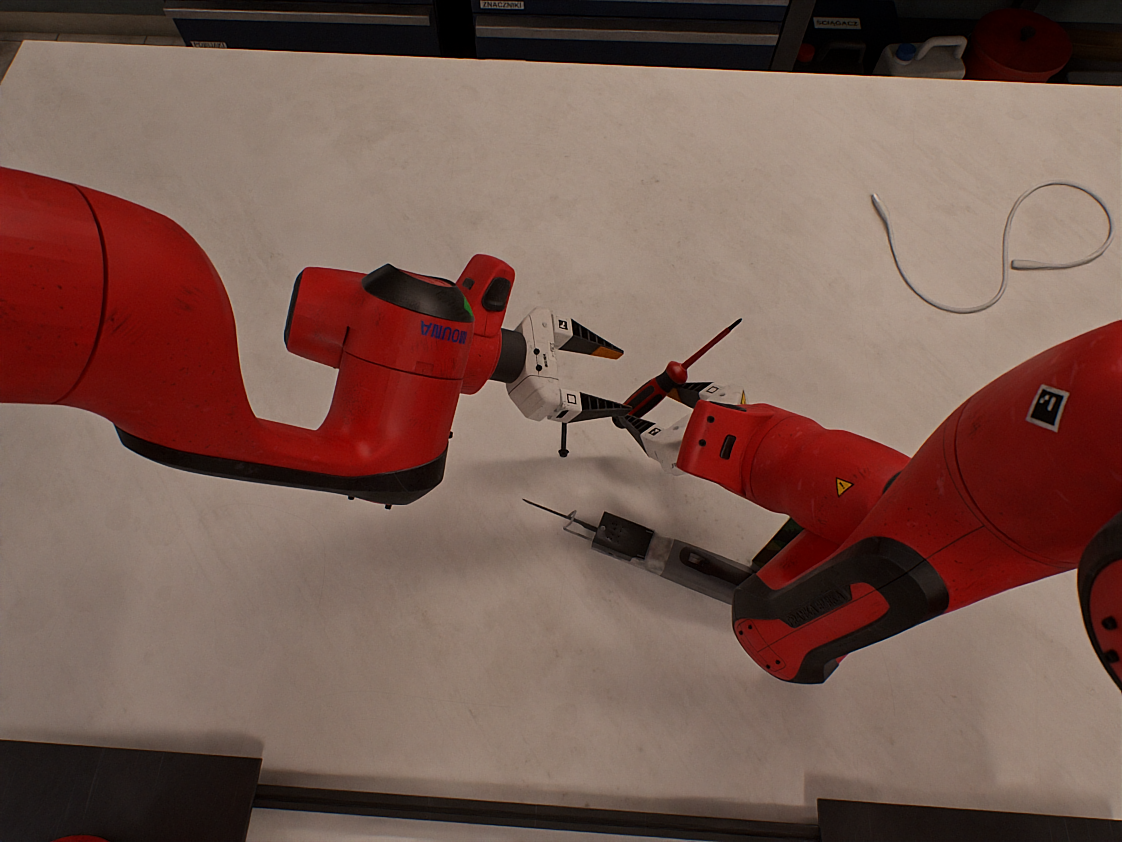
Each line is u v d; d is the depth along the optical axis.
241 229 1.036
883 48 2.078
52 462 0.889
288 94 1.147
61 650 0.796
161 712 0.770
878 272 1.002
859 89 1.148
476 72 1.166
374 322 0.543
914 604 0.448
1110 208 1.047
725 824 0.707
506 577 0.828
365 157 1.092
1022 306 0.978
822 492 0.568
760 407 0.658
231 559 0.838
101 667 0.789
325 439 0.527
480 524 0.854
